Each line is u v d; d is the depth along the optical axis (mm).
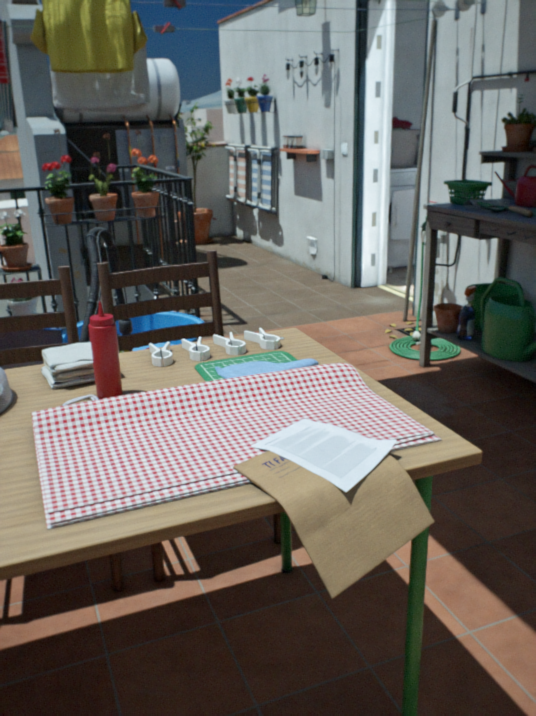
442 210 3191
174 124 5638
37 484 1084
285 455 1120
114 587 1942
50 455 1151
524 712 1518
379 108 4874
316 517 1022
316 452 1128
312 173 5619
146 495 1028
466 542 2123
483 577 1962
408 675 1355
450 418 2984
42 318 2043
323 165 5409
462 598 1880
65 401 1403
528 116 3142
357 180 4980
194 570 2029
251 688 1604
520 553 2063
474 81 3605
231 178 7348
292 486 1046
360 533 1041
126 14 2839
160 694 1594
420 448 1164
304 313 4629
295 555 2084
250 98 6291
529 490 2402
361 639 1743
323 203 5511
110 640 1764
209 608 1870
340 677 1628
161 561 1961
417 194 4119
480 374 3471
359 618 1816
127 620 1833
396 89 6097
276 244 6607
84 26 2792
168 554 2107
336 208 5310
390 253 5784
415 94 6182
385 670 1644
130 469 1104
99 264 2047
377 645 1722
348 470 1078
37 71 4778
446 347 3850
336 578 1014
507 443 2745
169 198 4115
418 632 1315
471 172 3739
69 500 1014
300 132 5717
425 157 4116
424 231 4010
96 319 1346
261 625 1801
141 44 2904
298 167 5860
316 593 1916
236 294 5177
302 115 5632
